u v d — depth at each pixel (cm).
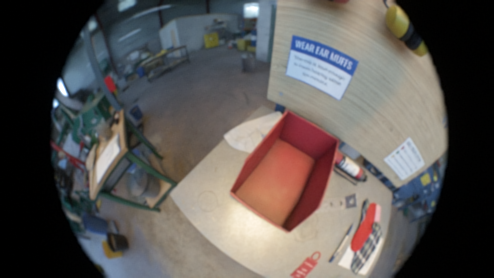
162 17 363.6
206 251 66.7
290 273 13.6
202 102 190.9
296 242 19.4
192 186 28.2
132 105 209.6
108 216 49.1
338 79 22.7
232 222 23.3
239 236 21.1
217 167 32.1
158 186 81.0
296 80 32.3
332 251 15.4
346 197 23.9
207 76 263.0
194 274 46.8
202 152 131.2
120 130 43.2
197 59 398.8
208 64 332.3
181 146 135.2
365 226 16.3
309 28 17.9
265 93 208.8
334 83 24.3
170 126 156.4
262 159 33.3
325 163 23.9
